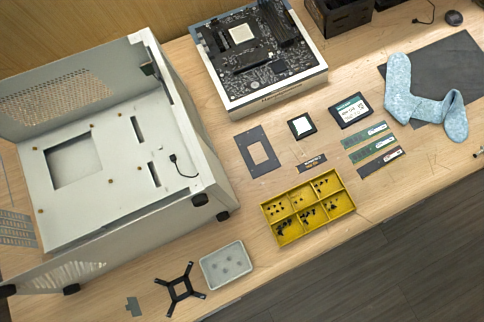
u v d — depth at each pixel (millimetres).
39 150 767
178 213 614
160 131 792
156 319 689
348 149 821
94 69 698
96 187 745
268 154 808
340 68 894
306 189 784
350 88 876
